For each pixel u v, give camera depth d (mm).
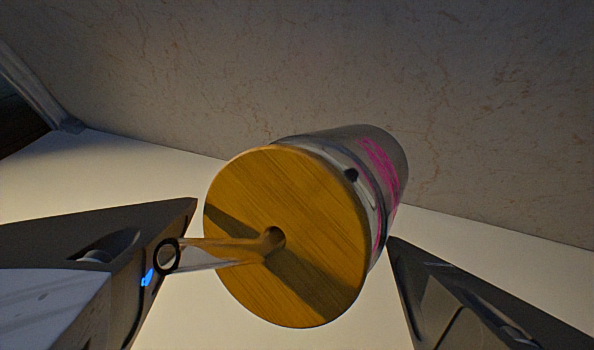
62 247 70
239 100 586
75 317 54
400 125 530
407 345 487
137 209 100
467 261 585
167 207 108
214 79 568
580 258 609
